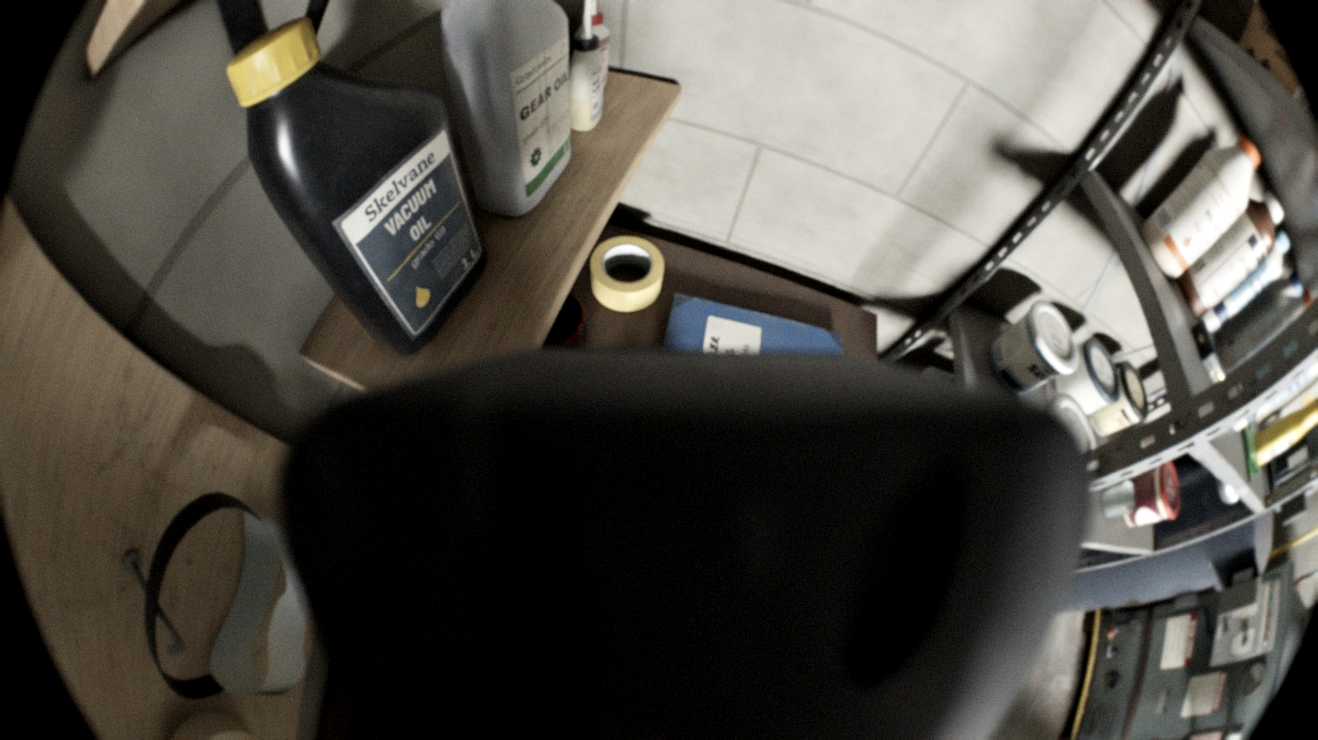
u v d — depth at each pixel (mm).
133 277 89
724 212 700
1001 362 576
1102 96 264
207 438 156
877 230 626
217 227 147
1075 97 292
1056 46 255
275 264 210
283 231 208
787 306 715
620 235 738
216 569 156
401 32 229
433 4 242
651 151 628
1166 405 607
